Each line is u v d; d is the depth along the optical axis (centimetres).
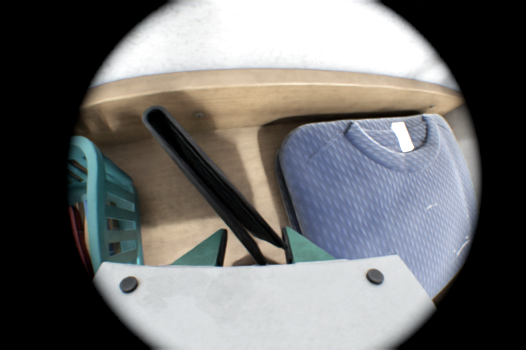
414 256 16.1
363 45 14.3
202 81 12.9
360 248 15.0
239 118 18.3
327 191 15.7
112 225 13.9
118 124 13.7
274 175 20.2
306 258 9.5
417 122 22.1
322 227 15.0
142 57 10.6
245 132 20.4
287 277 6.0
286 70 15.1
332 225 15.1
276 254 18.3
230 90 13.9
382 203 16.6
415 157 18.9
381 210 16.5
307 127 17.1
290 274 6.1
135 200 14.7
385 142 18.8
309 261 9.3
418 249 16.4
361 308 5.0
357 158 17.1
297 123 22.5
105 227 9.4
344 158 16.9
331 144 17.0
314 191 15.6
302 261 9.3
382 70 18.3
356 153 17.2
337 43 13.7
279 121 21.0
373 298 5.3
